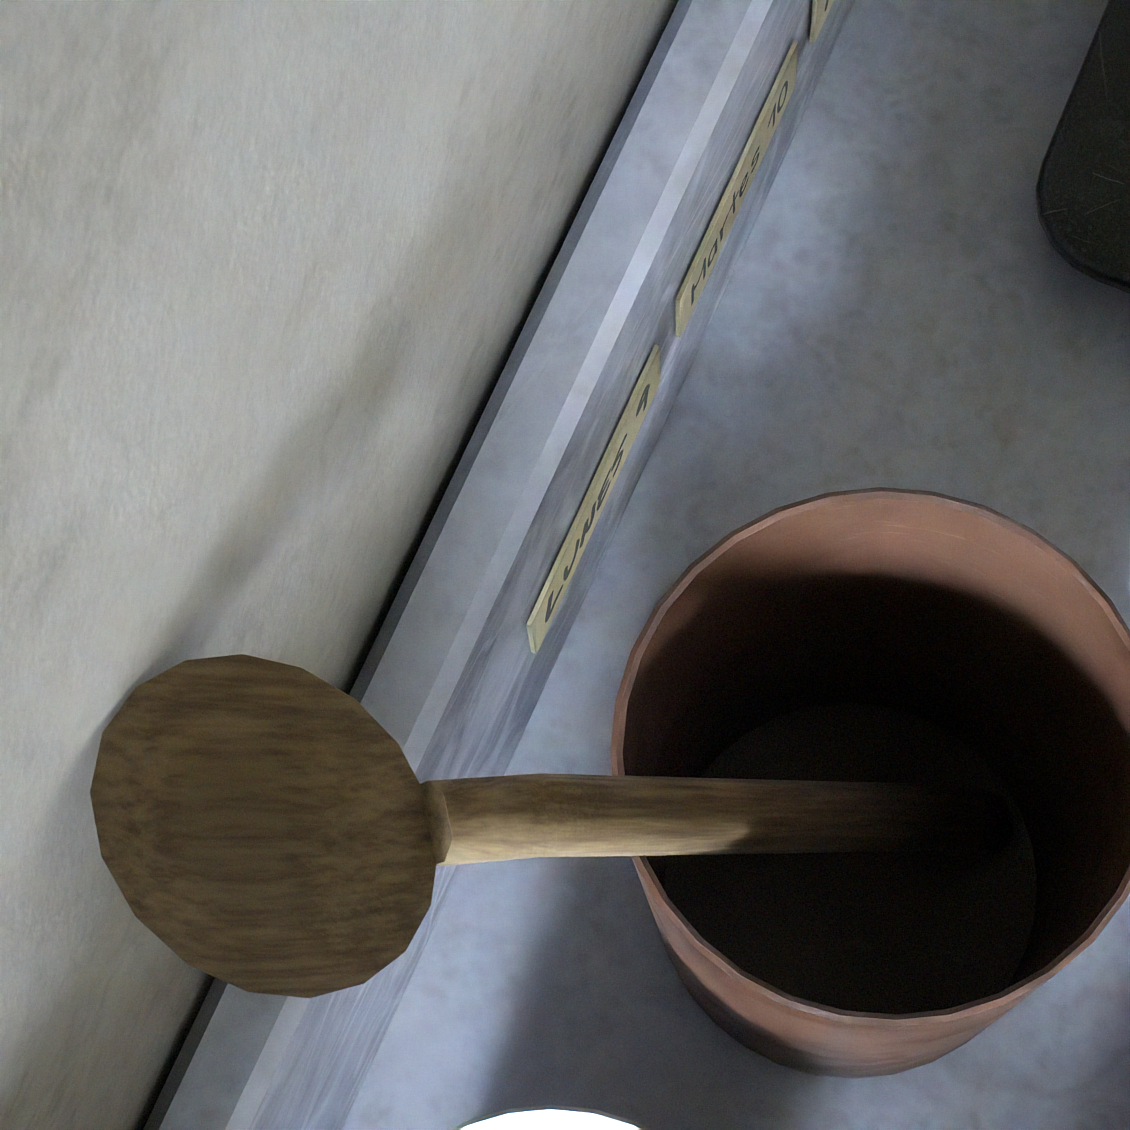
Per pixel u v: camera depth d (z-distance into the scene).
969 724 0.579
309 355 0.406
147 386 0.345
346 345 0.423
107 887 0.413
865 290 0.626
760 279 0.629
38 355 0.307
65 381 0.318
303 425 0.418
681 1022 0.580
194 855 0.396
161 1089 0.495
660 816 0.462
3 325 0.294
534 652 0.563
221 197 0.344
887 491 0.491
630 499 0.615
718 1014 0.550
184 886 0.390
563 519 0.544
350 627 0.496
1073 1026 0.574
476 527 0.510
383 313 0.436
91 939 0.416
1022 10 0.645
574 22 0.480
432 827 0.427
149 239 0.326
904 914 0.579
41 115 0.282
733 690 0.562
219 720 0.404
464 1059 0.581
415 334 0.460
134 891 0.375
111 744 0.380
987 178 0.633
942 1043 0.516
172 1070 0.487
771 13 0.546
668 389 0.604
